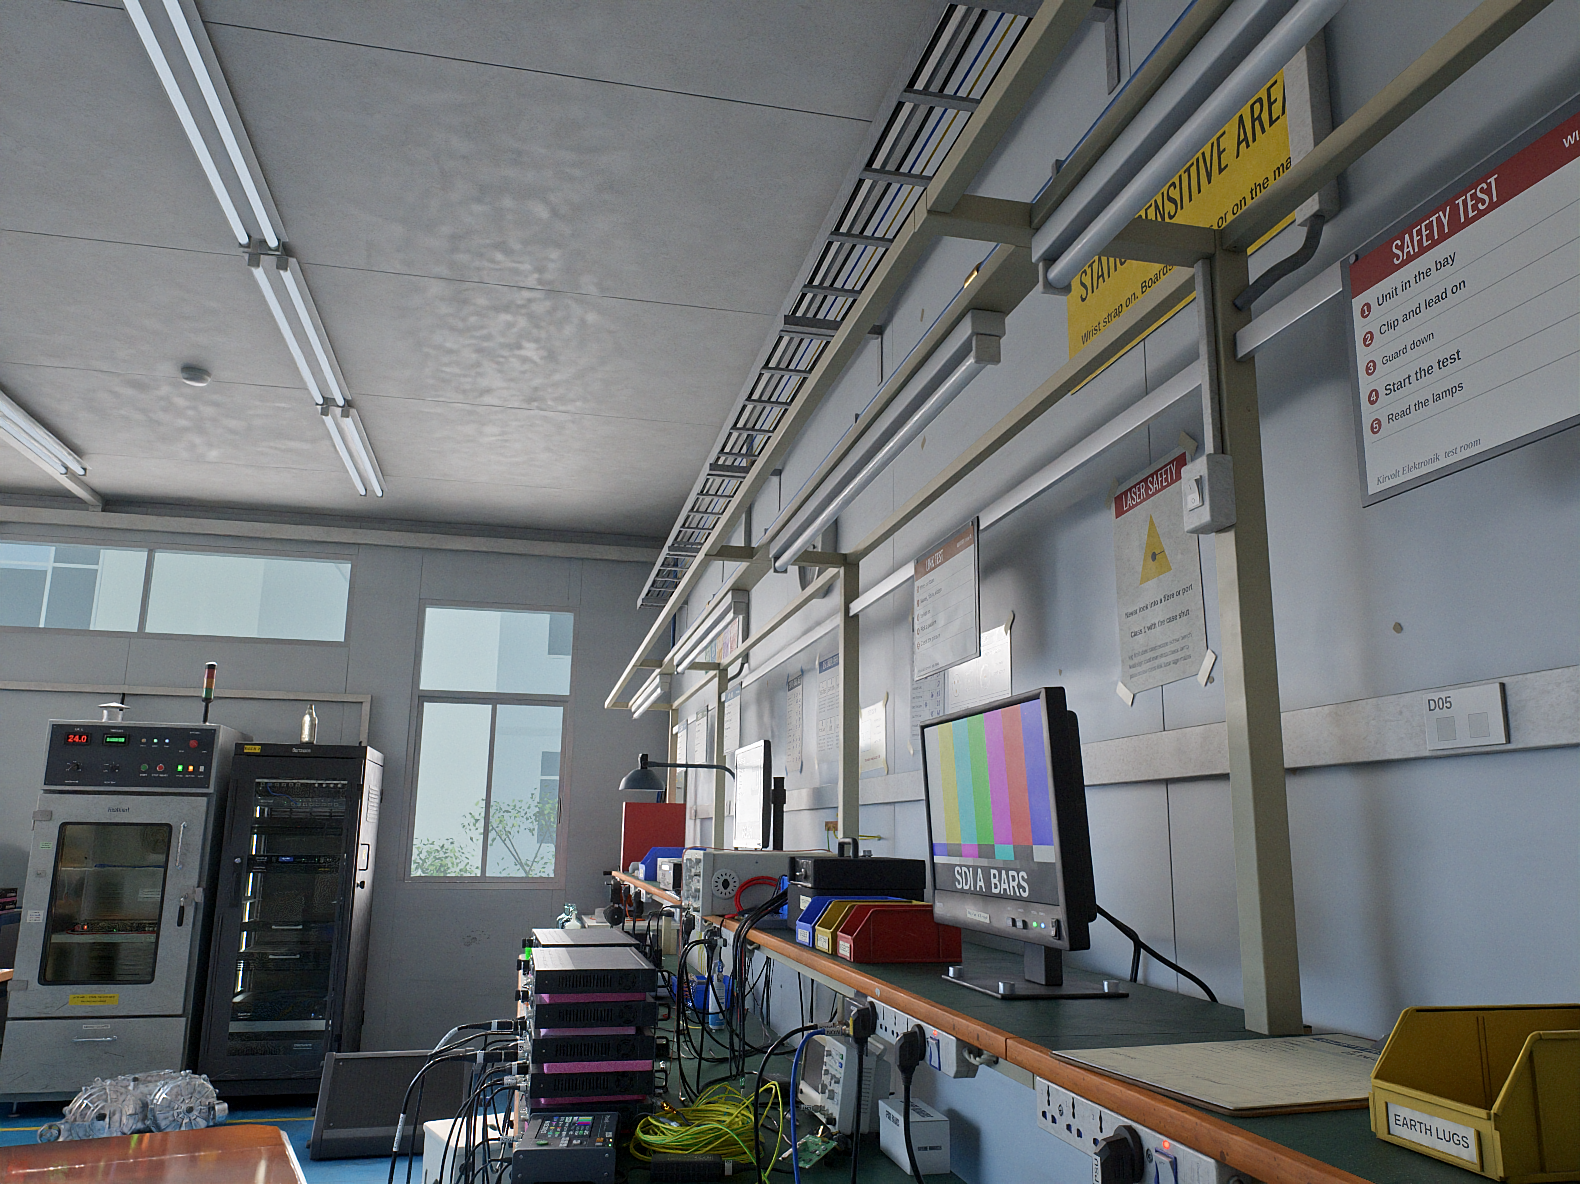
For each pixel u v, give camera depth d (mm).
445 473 5822
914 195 2703
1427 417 932
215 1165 1859
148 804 5435
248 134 3005
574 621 6816
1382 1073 702
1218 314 1221
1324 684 1203
